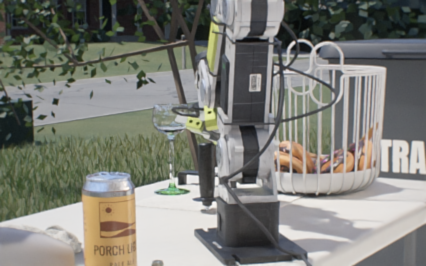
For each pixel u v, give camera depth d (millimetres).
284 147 1905
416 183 1954
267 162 1383
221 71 1390
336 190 1814
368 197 1807
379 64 2694
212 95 1507
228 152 1384
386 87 2696
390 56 2649
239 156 1372
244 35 1321
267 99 1380
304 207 1720
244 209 1334
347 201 1770
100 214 1115
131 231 1133
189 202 1773
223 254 1332
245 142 1377
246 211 1332
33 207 5874
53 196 6428
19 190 7248
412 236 1895
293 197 1808
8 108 7174
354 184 1812
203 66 1544
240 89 1368
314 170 1867
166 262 1332
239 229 1369
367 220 1594
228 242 1376
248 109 1382
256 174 1394
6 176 8309
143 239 1479
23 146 11576
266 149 1375
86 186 1127
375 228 1540
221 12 1363
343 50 2718
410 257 1901
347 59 2719
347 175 1802
